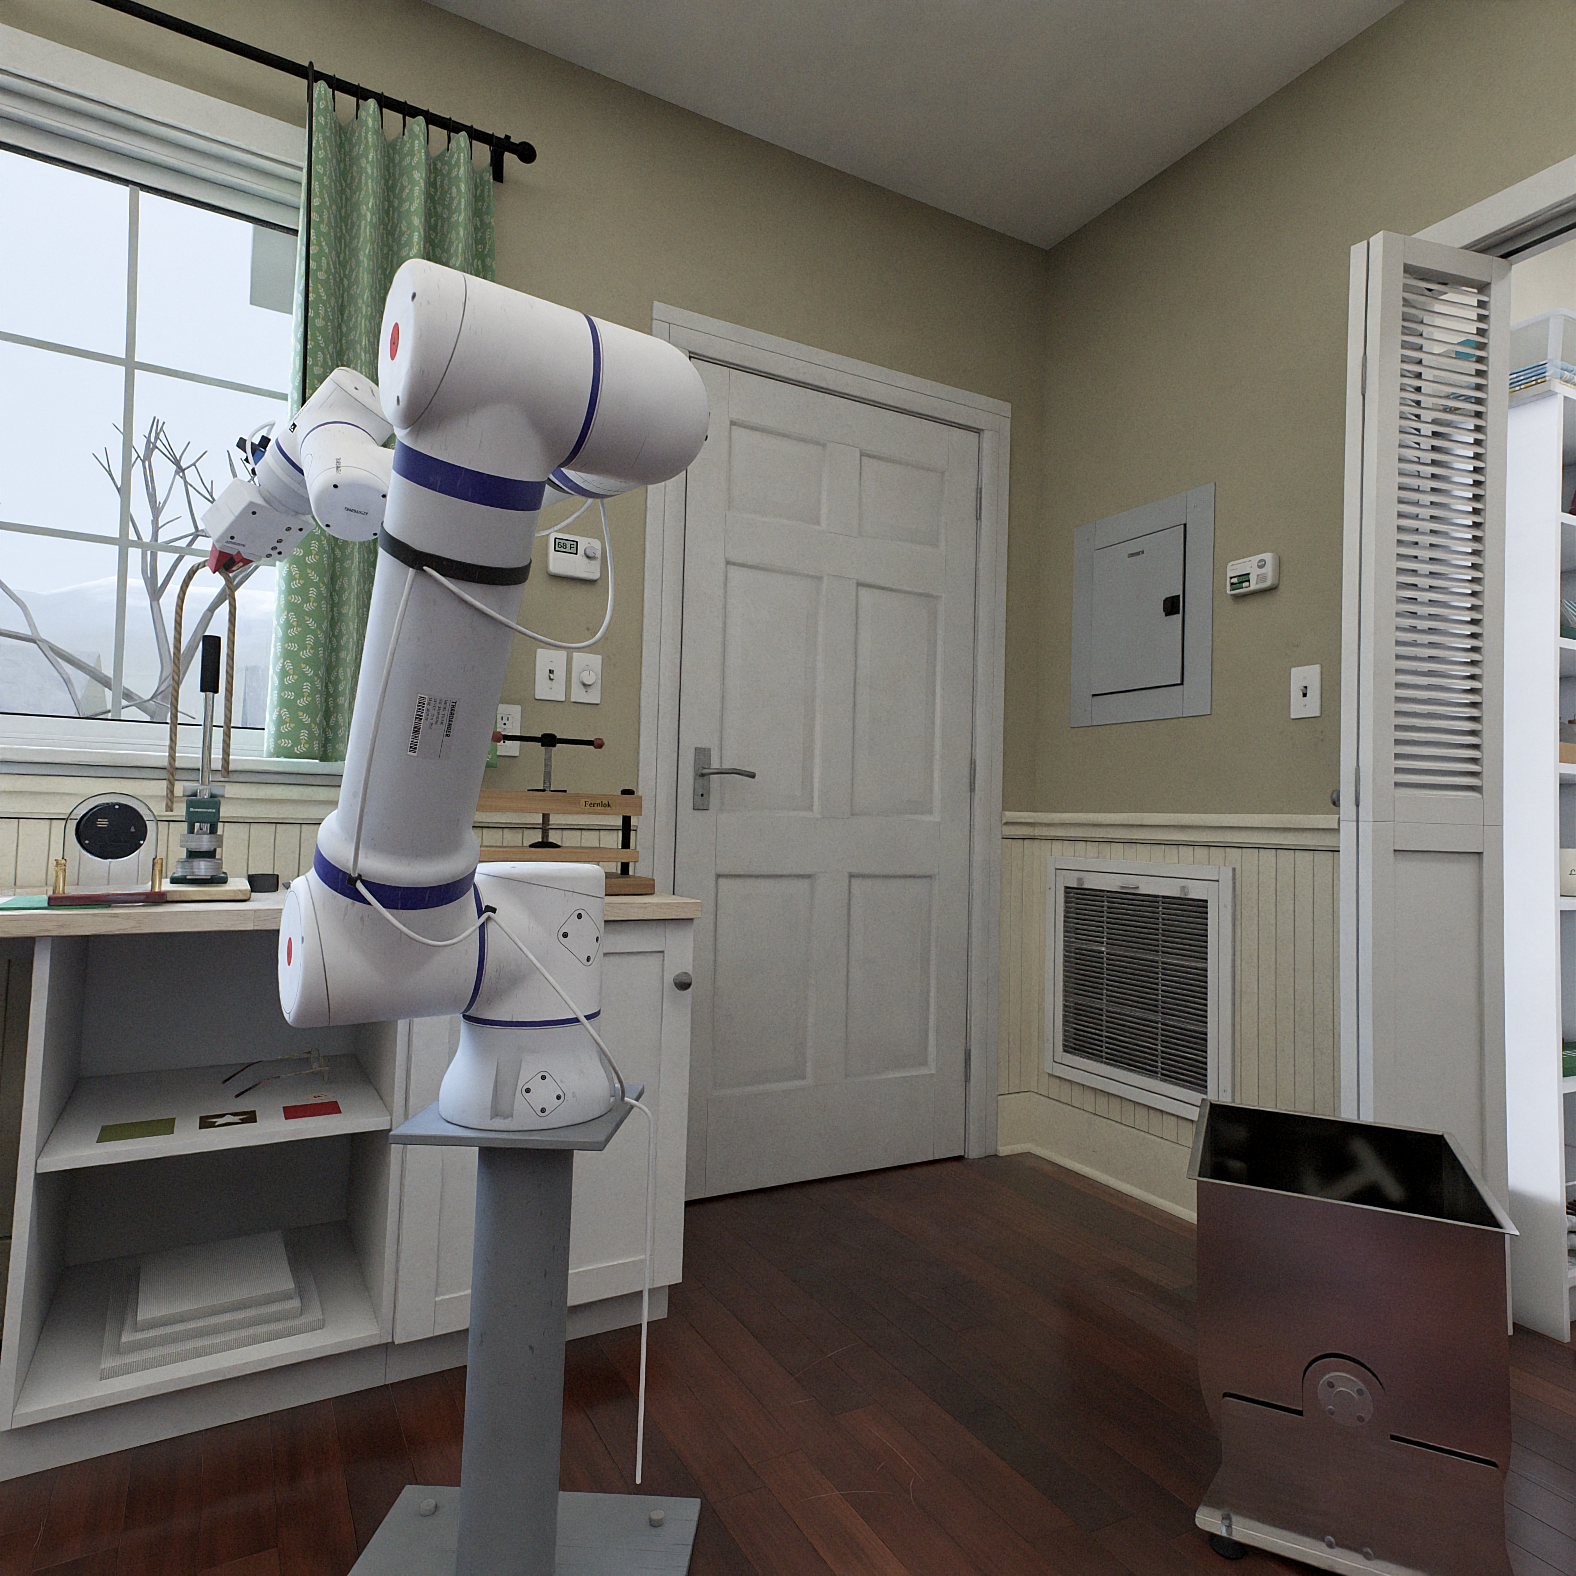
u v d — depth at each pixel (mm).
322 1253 1892
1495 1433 1256
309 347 1961
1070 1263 2174
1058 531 2945
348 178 2087
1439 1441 1278
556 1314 1184
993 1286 2053
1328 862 2193
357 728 984
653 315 2426
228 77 2030
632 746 2390
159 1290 1636
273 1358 1545
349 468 1301
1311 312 2293
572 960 1169
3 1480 1433
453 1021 1663
